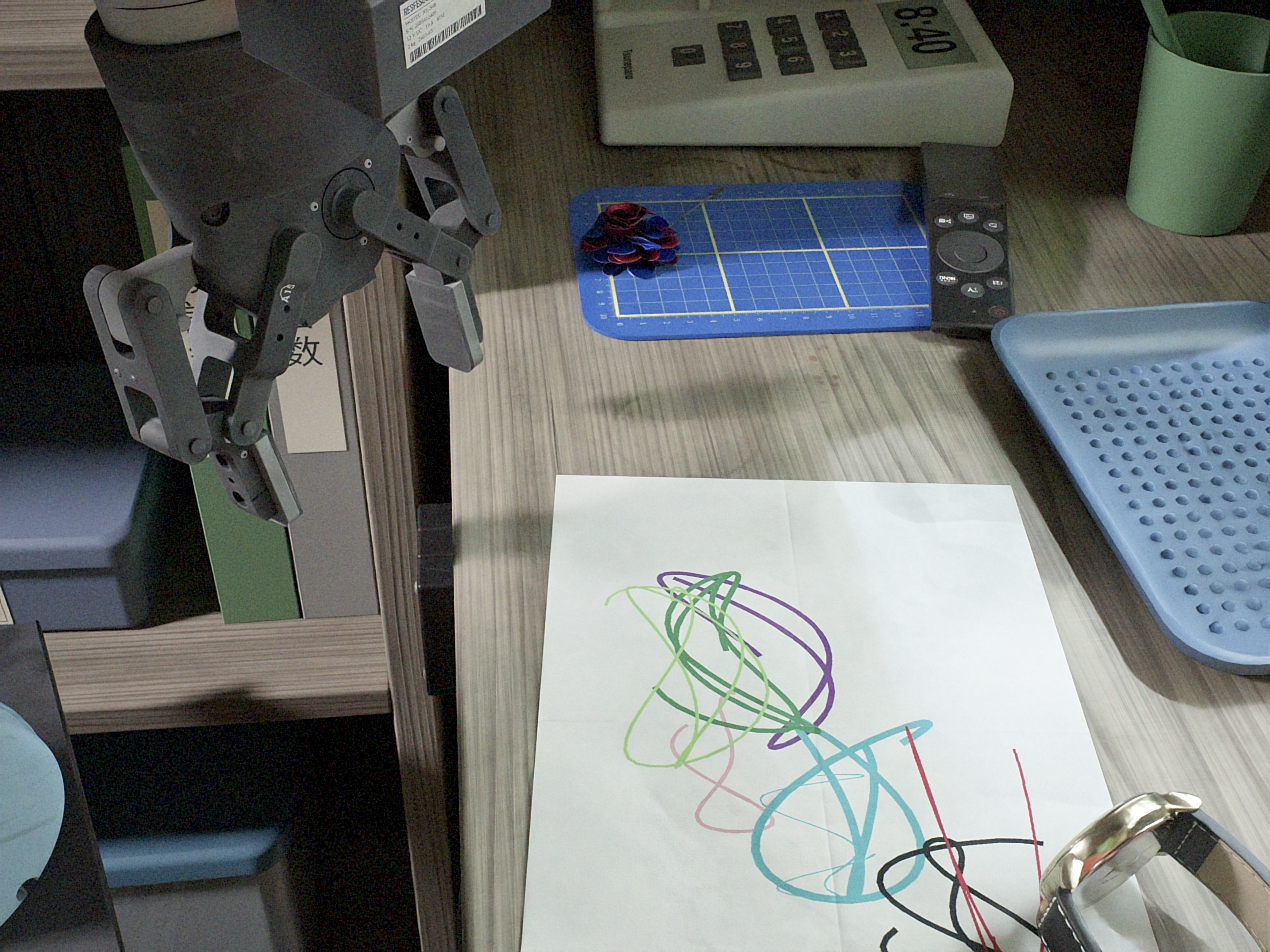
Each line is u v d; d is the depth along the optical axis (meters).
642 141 0.724
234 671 0.767
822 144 0.730
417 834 0.840
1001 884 0.389
